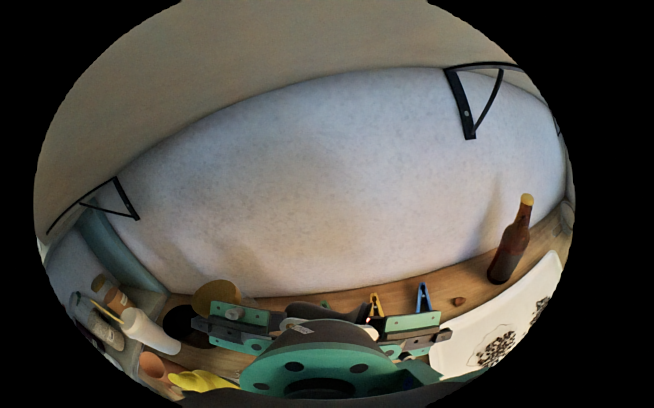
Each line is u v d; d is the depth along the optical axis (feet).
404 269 1.009
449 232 0.854
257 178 0.792
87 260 1.209
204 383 0.229
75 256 1.002
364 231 0.885
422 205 0.791
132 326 0.574
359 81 0.559
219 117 0.665
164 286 1.442
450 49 0.196
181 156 0.760
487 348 0.267
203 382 0.233
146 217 0.977
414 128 0.627
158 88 0.199
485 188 0.704
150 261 1.236
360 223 0.864
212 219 0.923
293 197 0.824
